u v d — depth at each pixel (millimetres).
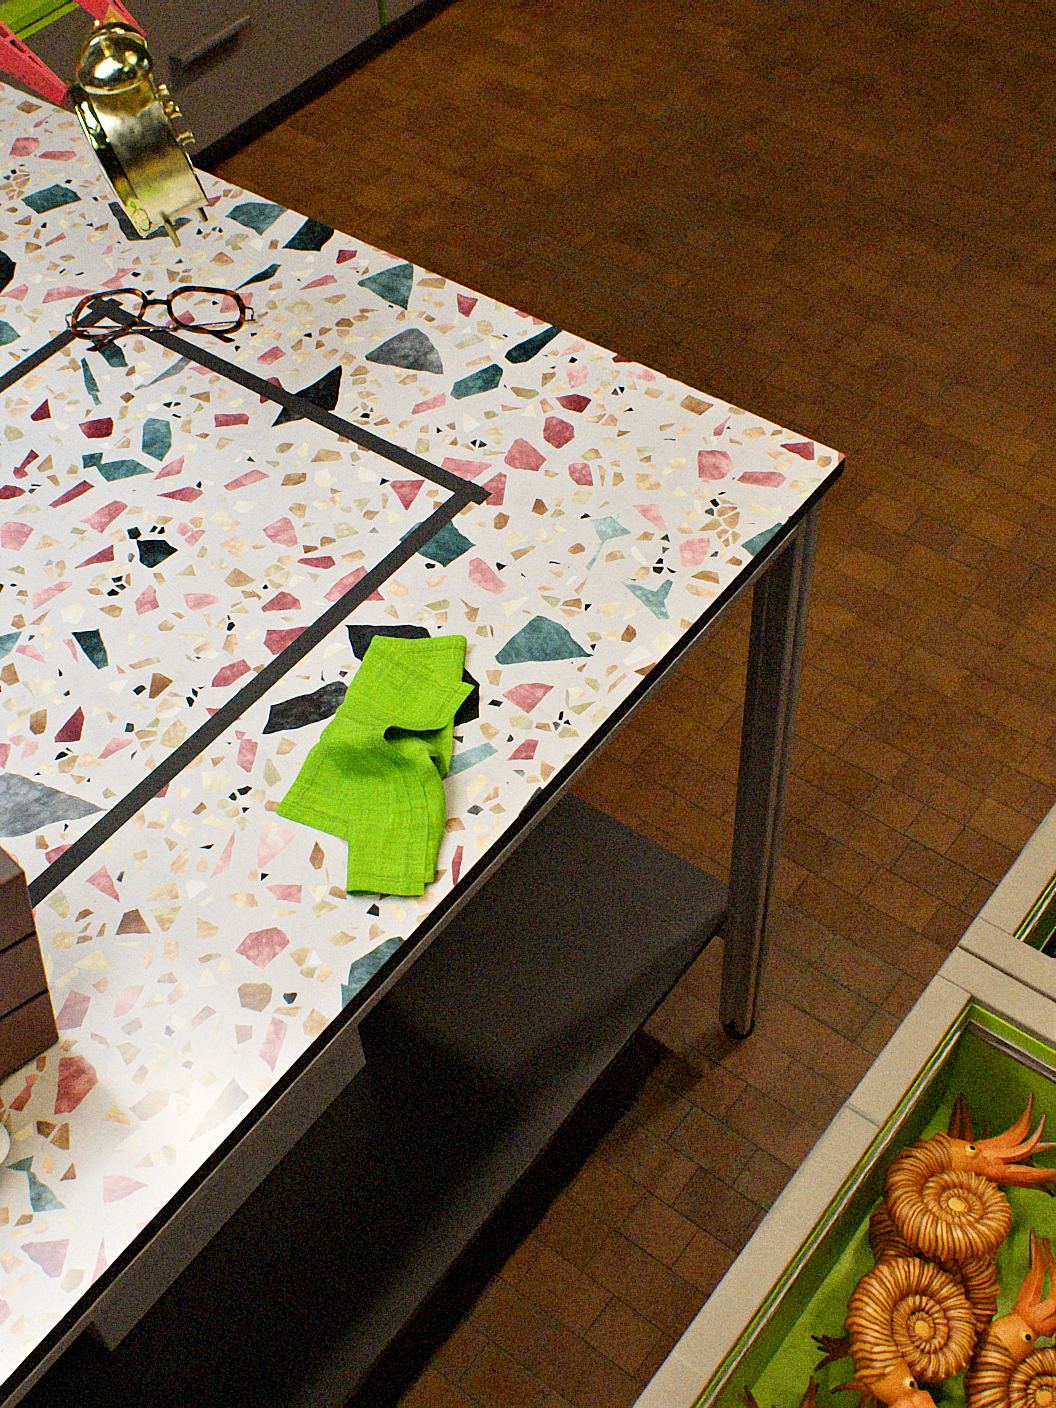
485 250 2891
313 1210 1585
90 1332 1512
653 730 2217
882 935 2005
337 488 1303
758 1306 840
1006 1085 978
